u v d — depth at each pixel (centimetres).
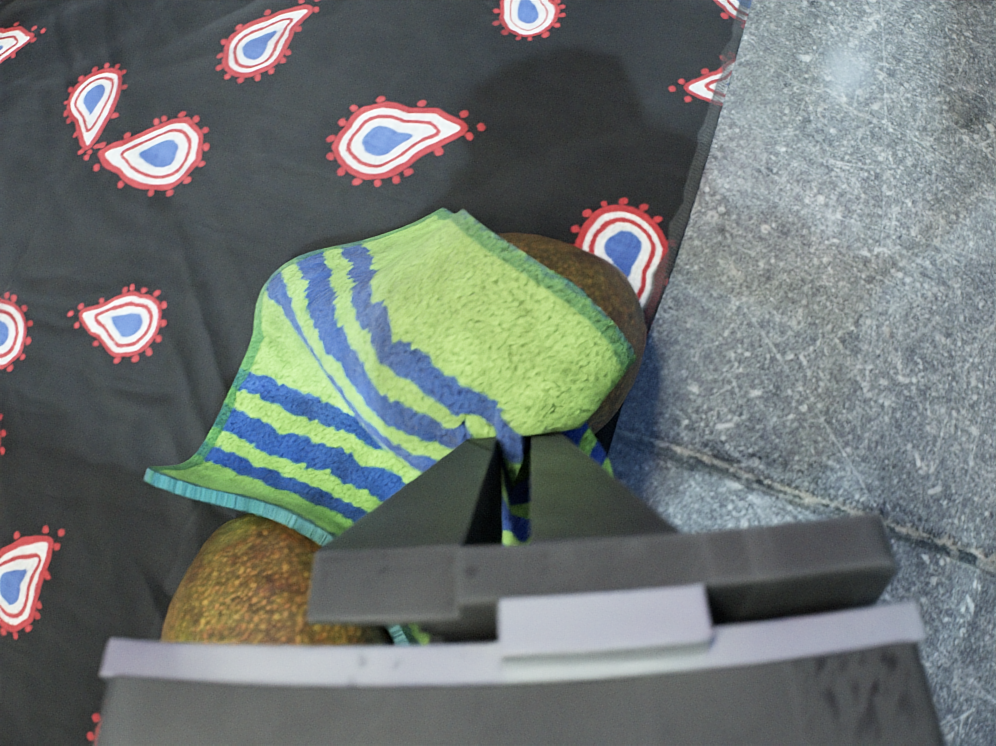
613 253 26.8
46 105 31.0
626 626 7.4
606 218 27.1
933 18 28.4
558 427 17.1
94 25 32.0
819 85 27.9
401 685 7.6
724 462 24.9
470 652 7.9
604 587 7.8
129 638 24.9
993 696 22.0
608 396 20.5
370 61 29.6
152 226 28.7
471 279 17.7
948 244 25.9
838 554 7.7
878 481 24.2
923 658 22.6
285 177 28.6
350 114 29.1
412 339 18.0
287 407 26.0
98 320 28.0
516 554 8.2
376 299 20.0
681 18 29.0
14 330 28.1
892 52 28.1
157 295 28.0
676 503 24.7
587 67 28.7
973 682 22.2
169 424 26.7
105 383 27.3
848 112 27.5
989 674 22.2
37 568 25.8
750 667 7.4
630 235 26.9
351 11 30.4
